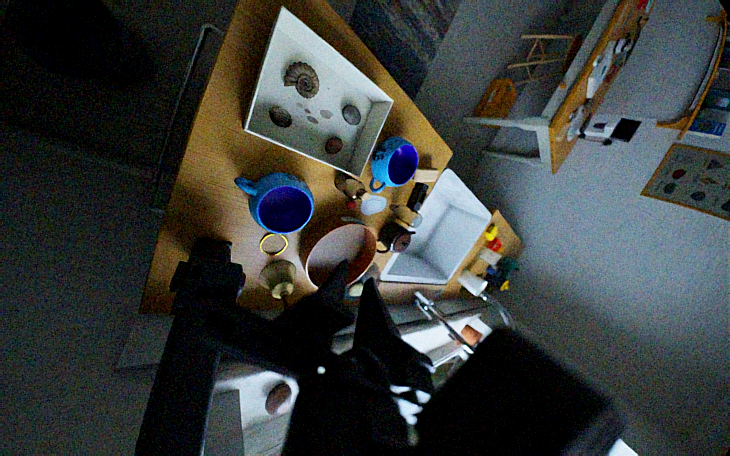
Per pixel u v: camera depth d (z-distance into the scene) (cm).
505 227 116.5
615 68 137.9
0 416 16.0
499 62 174.1
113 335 29.1
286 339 9.2
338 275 14.2
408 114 42.4
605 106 159.2
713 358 92.0
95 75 61.6
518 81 202.7
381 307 15.4
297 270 45.8
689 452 82.3
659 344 110.9
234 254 36.0
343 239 49.1
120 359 25.0
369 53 32.5
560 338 147.5
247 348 8.1
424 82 142.0
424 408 5.3
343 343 50.6
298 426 7.6
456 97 165.6
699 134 110.5
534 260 172.9
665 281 115.8
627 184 140.1
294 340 9.3
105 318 30.5
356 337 15.6
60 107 63.3
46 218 39.3
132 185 67.9
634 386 113.8
